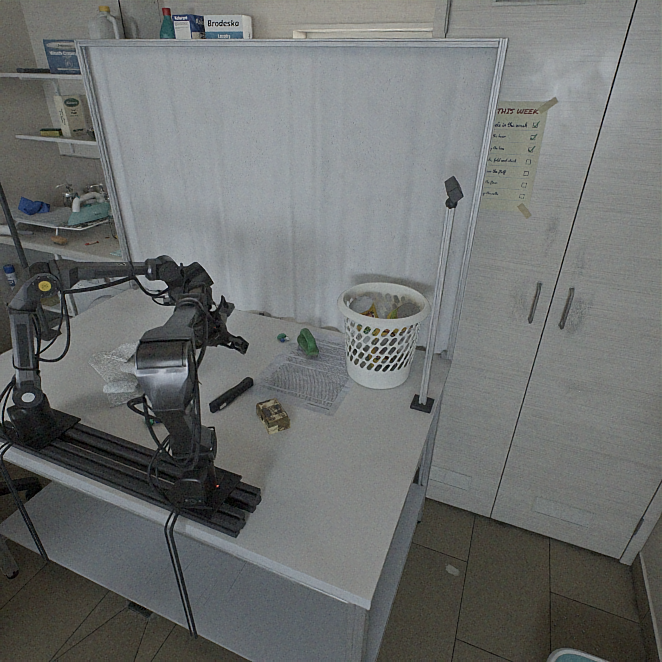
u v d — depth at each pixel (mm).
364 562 918
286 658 1298
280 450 1182
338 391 1402
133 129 1685
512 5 1157
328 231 1569
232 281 1817
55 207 2571
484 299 1540
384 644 1545
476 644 1550
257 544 948
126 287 2226
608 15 1100
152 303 1898
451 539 1896
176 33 1959
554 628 1599
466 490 1952
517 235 1407
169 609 1410
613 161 1228
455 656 1517
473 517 1991
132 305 1879
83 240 2346
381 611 1415
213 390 1396
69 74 2291
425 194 1377
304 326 1751
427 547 1863
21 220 2383
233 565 1537
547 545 1879
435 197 1376
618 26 1102
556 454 1708
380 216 1469
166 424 796
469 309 1576
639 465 1601
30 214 2438
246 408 1325
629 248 1308
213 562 1546
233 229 1692
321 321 1738
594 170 1254
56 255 2300
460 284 1427
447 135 1290
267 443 1203
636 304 1368
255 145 1532
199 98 1517
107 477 1053
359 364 1374
